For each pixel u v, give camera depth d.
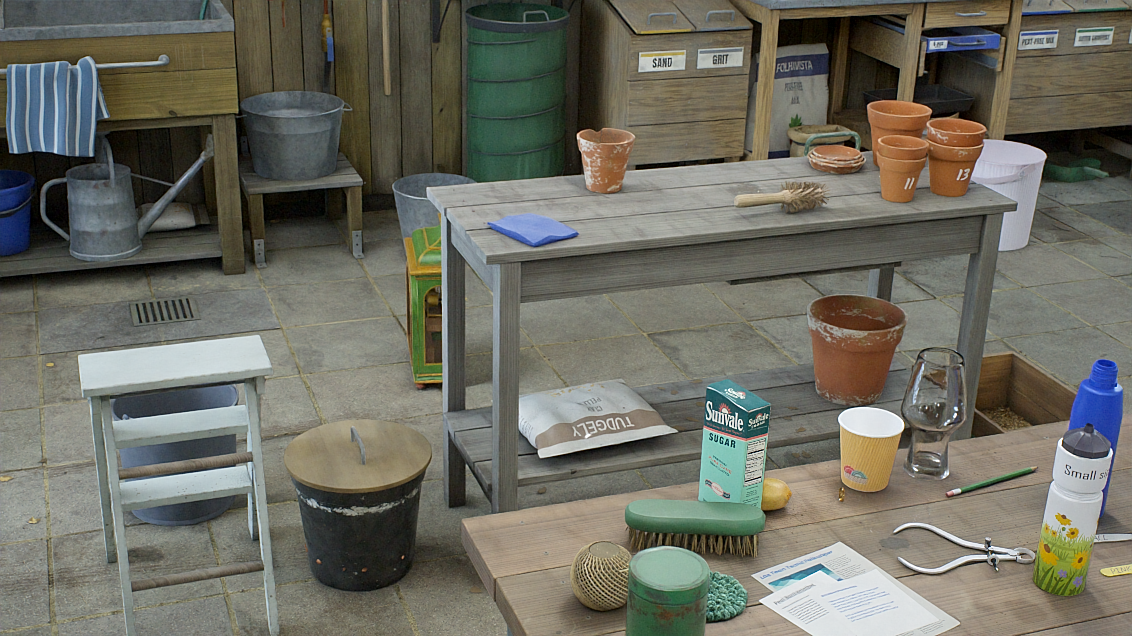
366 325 4.528
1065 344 4.534
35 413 3.917
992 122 5.698
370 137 5.449
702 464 1.950
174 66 4.551
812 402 3.505
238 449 3.758
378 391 4.095
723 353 4.401
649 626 1.539
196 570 3.231
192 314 4.625
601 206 3.136
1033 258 5.254
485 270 3.004
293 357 4.294
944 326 4.642
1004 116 5.675
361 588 3.163
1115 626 1.728
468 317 4.607
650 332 4.537
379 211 5.546
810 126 5.646
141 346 4.337
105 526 3.166
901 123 3.374
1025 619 1.736
